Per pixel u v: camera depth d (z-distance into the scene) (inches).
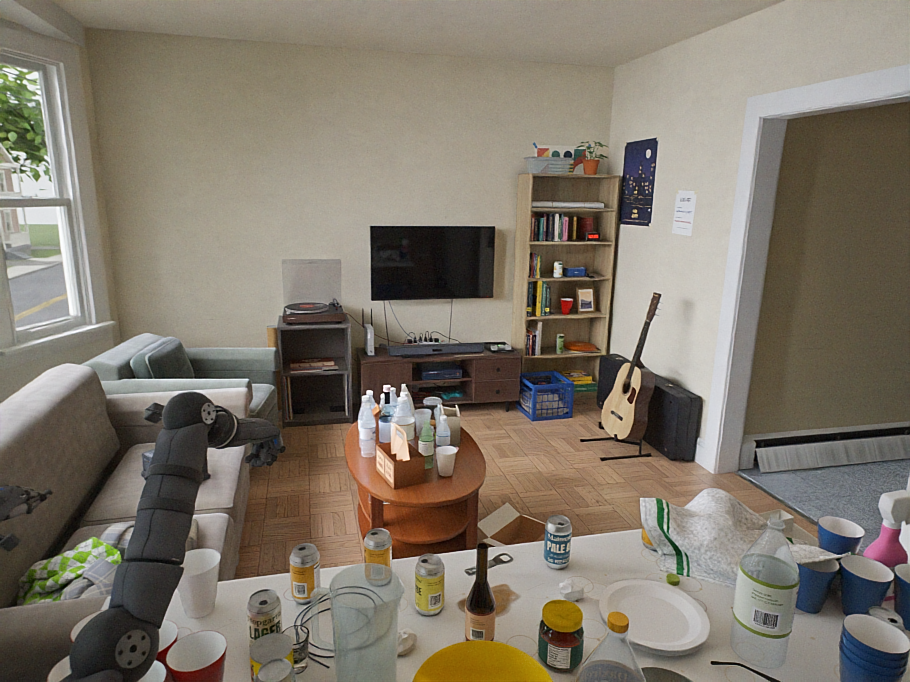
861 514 129.81
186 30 153.11
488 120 181.28
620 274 187.96
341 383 186.39
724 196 140.60
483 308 194.58
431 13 133.79
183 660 43.77
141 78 157.85
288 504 129.08
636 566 60.89
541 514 126.94
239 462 111.67
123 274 167.44
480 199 186.19
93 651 27.78
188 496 32.99
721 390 142.93
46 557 92.82
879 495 138.29
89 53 154.00
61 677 41.44
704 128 146.67
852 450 154.46
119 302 168.83
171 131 162.22
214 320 175.87
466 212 186.09
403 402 106.71
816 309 147.19
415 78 173.68
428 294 184.14
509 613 53.74
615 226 185.44
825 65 112.80
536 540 108.63
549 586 57.52
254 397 144.66
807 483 143.26
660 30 144.45
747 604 47.88
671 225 161.10
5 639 56.46
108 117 158.11
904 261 150.08
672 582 57.98
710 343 147.37
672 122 159.07
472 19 137.82
